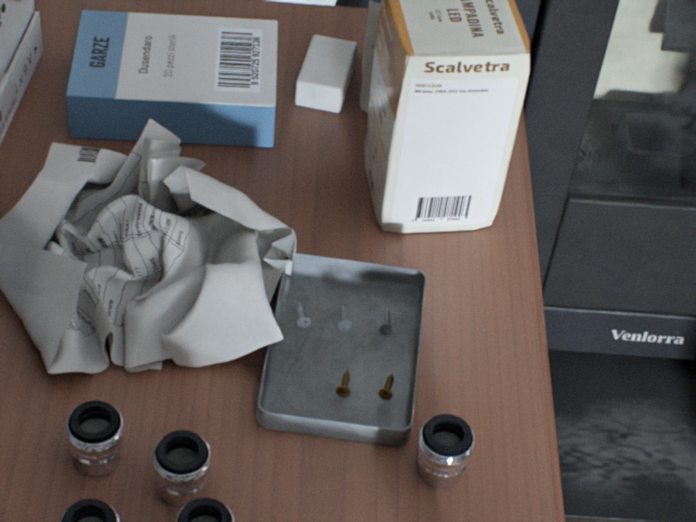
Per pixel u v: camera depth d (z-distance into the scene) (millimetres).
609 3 1364
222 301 631
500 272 709
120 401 635
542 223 1585
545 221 1583
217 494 605
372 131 721
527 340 679
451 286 700
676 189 1665
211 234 690
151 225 651
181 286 641
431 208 711
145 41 766
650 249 1612
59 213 660
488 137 680
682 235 1594
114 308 662
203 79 748
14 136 750
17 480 602
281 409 638
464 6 667
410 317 682
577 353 1801
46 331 634
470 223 723
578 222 1583
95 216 702
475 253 717
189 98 736
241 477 612
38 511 592
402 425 637
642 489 1662
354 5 1814
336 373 654
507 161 695
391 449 628
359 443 629
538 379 663
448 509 609
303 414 637
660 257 1621
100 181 687
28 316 645
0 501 594
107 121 744
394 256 711
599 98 1771
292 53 818
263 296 636
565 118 1472
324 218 726
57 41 808
